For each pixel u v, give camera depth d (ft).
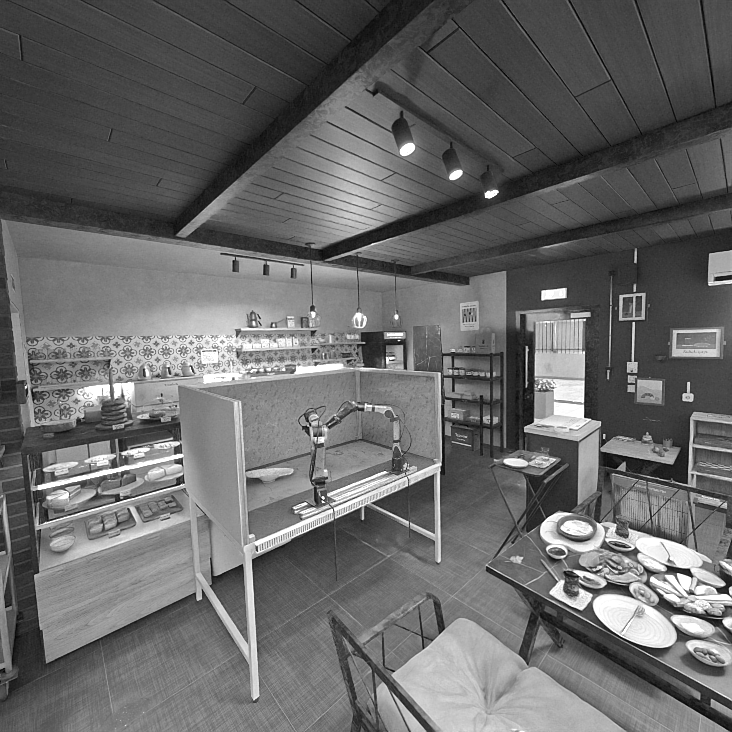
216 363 15.723
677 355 12.162
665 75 4.168
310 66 3.867
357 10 3.226
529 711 3.842
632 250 12.900
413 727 3.762
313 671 6.079
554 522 6.072
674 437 12.409
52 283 11.936
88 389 12.684
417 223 8.698
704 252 11.507
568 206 8.373
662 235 11.181
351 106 4.550
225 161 5.826
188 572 7.814
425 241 11.037
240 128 4.944
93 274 12.673
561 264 14.694
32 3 3.069
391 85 4.195
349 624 7.060
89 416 7.829
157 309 14.086
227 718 5.359
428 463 8.566
